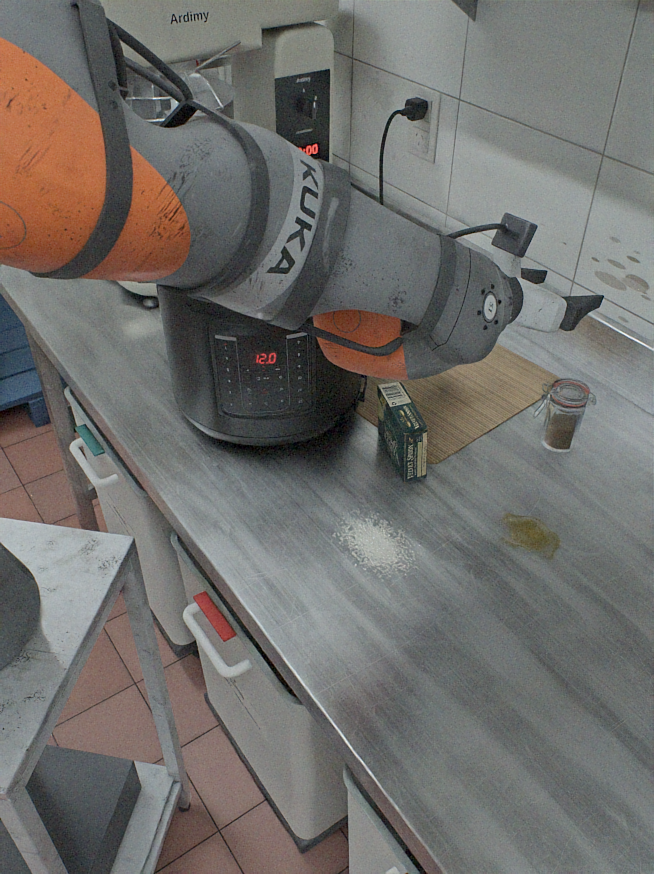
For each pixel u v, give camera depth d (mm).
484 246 1363
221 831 1543
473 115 1273
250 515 991
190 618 1235
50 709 886
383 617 872
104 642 1879
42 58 419
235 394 1005
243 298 592
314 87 1381
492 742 759
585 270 1198
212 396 1030
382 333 690
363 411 1155
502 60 1184
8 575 935
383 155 1358
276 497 1017
